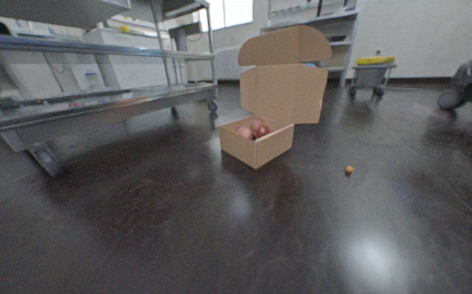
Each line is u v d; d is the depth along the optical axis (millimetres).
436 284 227
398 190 396
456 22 1772
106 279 253
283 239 298
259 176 475
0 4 541
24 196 444
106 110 596
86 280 253
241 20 3067
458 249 268
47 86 2027
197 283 242
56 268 271
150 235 318
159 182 472
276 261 264
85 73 2059
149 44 2536
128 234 322
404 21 1954
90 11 638
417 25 1916
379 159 527
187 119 1089
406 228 306
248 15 2971
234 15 3095
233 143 566
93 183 483
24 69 1852
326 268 252
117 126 1018
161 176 499
